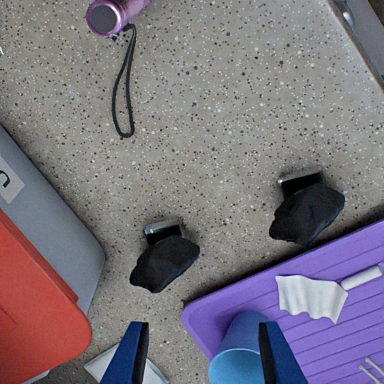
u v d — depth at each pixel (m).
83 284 0.631
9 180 0.615
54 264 0.609
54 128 0.645
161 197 0.658
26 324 0.604
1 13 0.601
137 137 0.633
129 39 0.590
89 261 0.658
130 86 0.610
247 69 0.583
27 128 0.650
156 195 0.658
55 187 0.675
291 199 0.592
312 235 0.559
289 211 0.584
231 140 0.617
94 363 0.769
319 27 0.556
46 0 0.588
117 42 0.594
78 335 0.598
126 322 0.739
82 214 0.684
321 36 0.559
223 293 0.670
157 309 0.723
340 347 0.697
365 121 0.585
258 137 0.610
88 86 0.618
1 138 0.638
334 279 0.661
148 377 0.761
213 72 0.590
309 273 0.663
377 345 0.688
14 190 0.613
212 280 0.692
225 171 0.632
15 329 0.609
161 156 0.637
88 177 0.663
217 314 0.707
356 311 0.673
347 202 0.624
